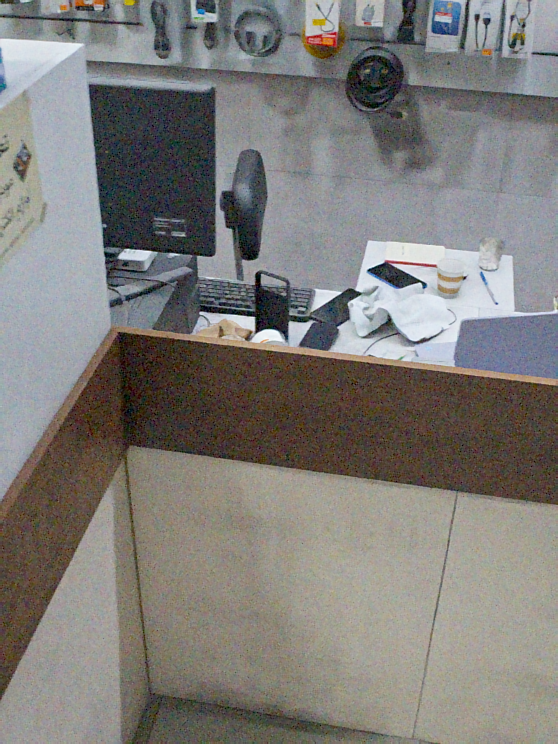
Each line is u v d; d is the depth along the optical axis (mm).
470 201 2879
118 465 1623
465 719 1973
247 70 2746
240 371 1533
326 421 1558
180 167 1661
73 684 1584
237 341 1516
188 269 1870
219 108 2862
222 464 1685
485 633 1808
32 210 1185
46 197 1227
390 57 2520
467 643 1834
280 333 1908
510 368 1761
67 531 1408
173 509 1775
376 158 2858
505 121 2716
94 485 1508
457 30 2468
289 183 2961
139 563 1883
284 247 3096
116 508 1709
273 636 1934
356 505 1680
